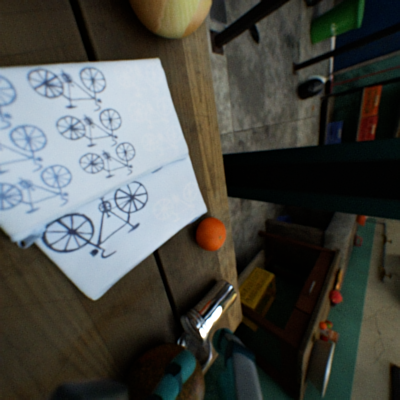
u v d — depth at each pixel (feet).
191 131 0.767
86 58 0.476
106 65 0.460
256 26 5.120
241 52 4.812
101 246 0.543
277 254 7.646
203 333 0.773
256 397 0.322
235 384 0.342
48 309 0.495
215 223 0.819
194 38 0.709
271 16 5.599
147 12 0.470
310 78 8.334
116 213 0.569
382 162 1.573
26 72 0.364
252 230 6.794
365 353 4.496
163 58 0.629
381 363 4.268
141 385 0.619
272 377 4.298
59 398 0.195
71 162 0.449
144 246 0.642
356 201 1.750
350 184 1.762
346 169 1.766
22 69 0.361
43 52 0.417
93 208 0.518
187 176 0.736
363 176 1.681
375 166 1.610
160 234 0.679
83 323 0.566
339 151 1.784
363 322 5.152
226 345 0.465
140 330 0.727
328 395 3.940
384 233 8.312
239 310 1.349
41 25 0.408
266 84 5.978
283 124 7.411
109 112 0.488
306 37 7.811
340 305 5.725
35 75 0.373
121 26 0.523
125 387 0.235
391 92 9.574
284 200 2.278
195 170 0.816
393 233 8.398
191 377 0.631
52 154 0.421
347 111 11.096
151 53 0.596
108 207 0.551
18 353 0.463
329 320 5.369
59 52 0.436
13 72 0.353
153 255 0.723
